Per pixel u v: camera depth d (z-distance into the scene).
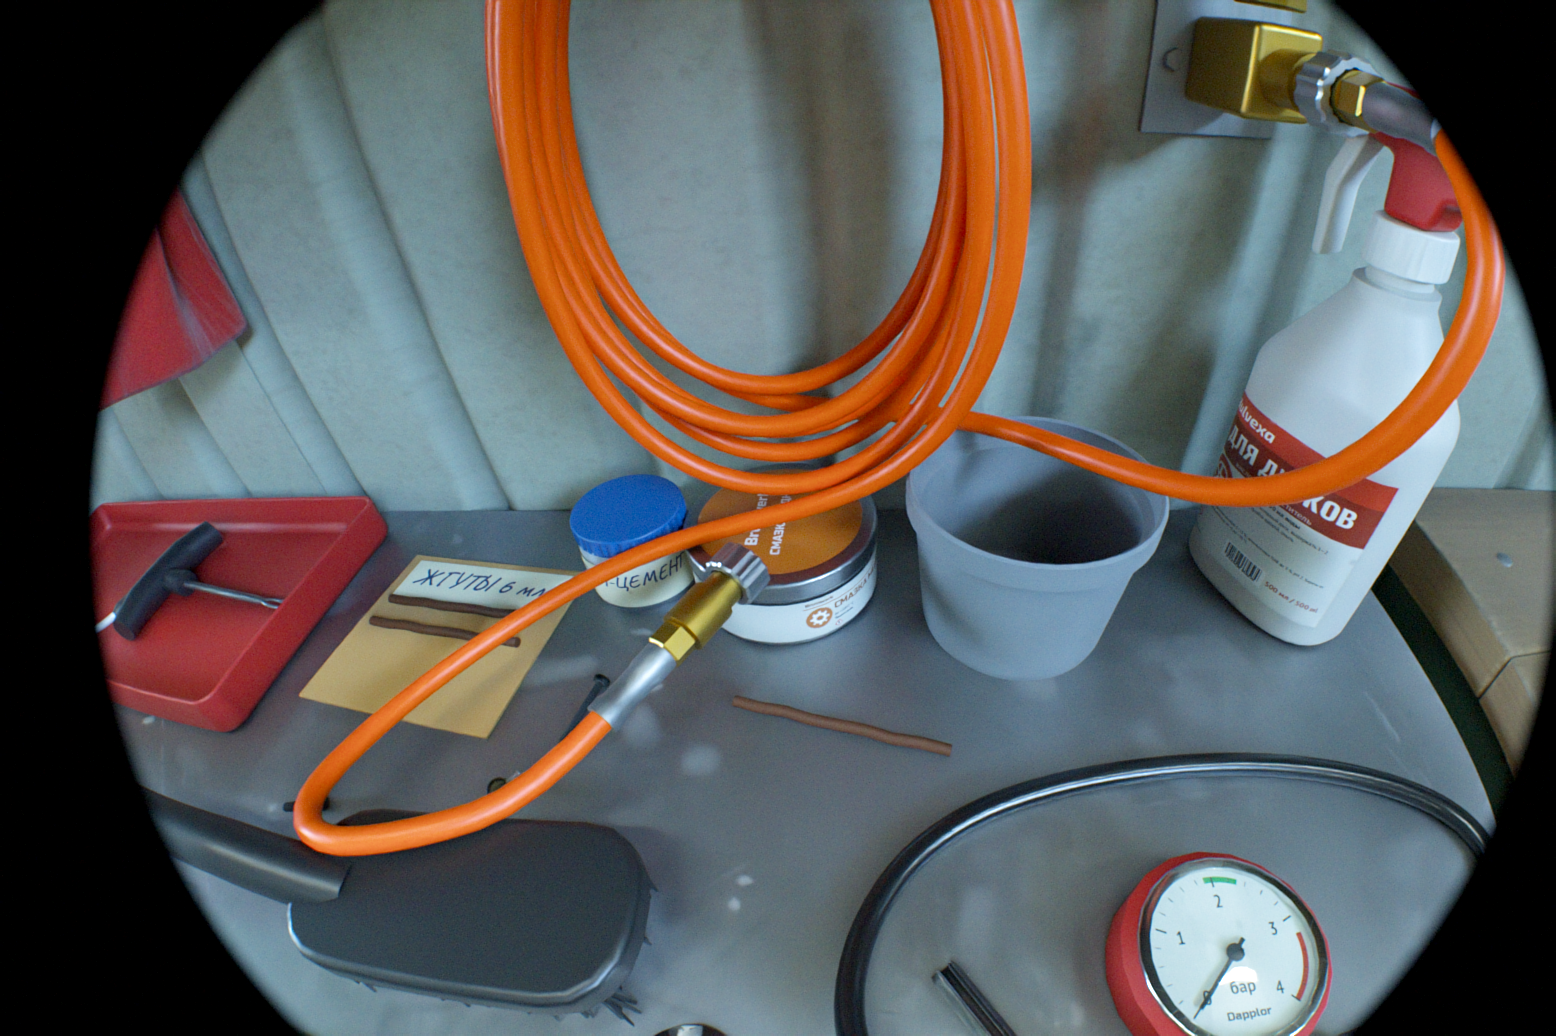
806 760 0.271
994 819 0.241
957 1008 0.190
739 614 0.309
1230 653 0.297
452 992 0.170
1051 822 0.243
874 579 0.337
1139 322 0.310
